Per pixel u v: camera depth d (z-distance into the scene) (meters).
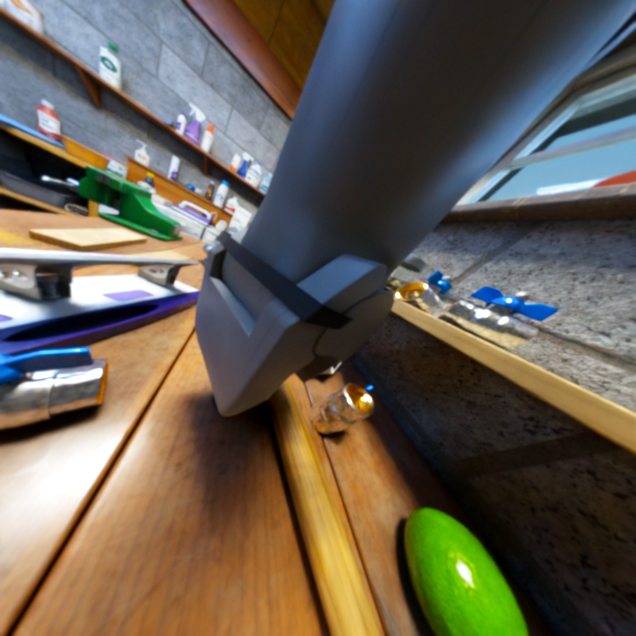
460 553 0.092
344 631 0.068
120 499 0.078
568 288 0.169
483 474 0.164
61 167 1.238
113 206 0.398
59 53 0.908
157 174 1.315
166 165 1.378
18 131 0.834
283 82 1.232
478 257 0.243
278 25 1.083
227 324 0.054
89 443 0.088
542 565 0.126
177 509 0.083
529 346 0.174
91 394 0.087
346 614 0.071
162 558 0.071
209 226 1.509
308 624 0.073
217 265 0.072
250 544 0.085
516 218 0.222
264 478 0.110
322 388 0.221
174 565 0.071
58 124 1.078
